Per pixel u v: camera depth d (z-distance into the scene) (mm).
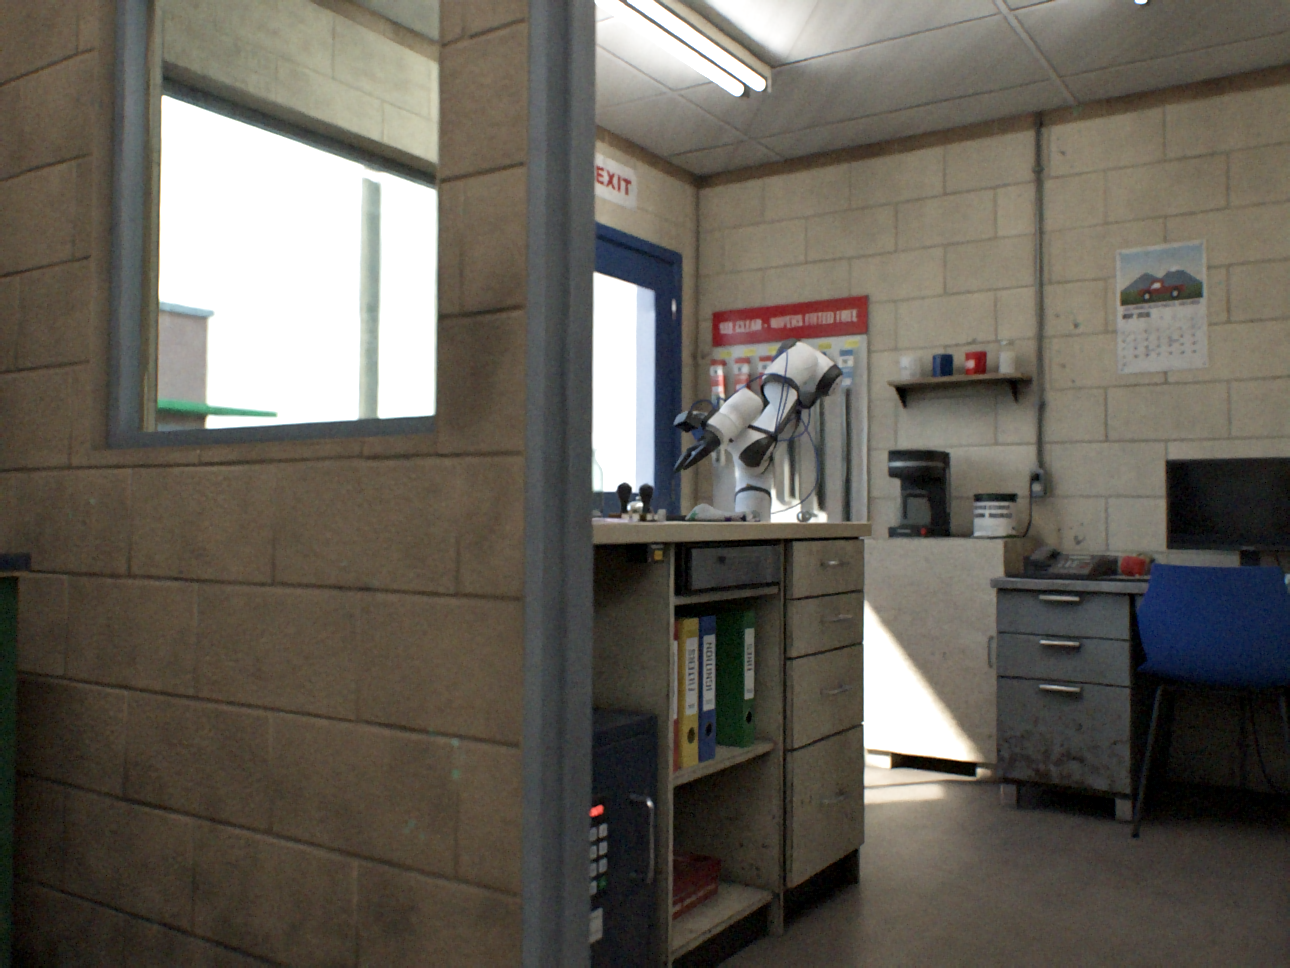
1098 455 4178
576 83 1597
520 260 1573
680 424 2994
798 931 2532
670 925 2117
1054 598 3539
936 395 4522
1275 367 3869
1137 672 3527
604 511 4520
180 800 1964
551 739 1553
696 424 2973
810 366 3234
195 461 1966
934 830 3361
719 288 5086
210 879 1913
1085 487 4200
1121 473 4132
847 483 4642
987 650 3962
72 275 2195
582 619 1616
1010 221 4378
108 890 2076
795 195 4889
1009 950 2428
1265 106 3906
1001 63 3874
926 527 4206
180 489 1988
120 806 2062
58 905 2165
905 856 3100
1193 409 4006
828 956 2389
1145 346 4094
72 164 2205
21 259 2300
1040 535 4285
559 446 1575
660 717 2130
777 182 4939
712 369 4978
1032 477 4190
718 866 2465
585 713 1620
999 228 4401
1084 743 3500
